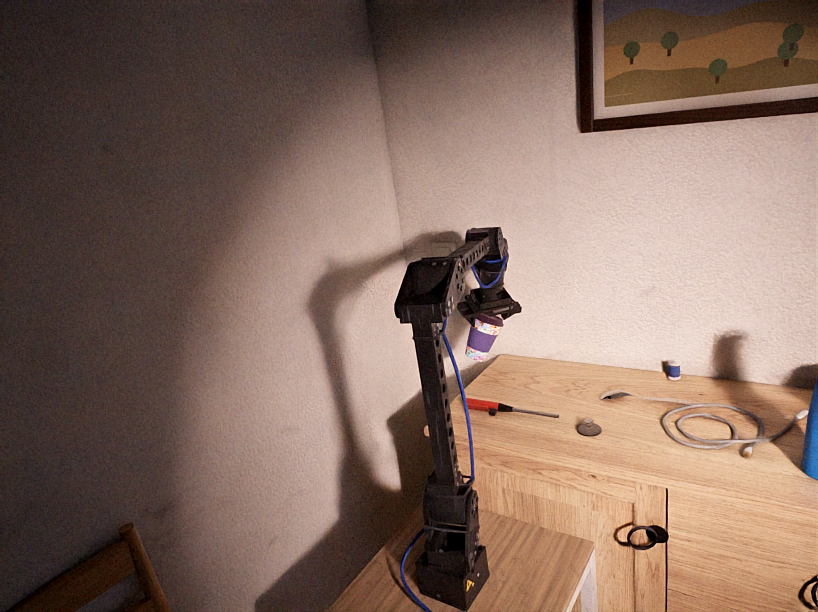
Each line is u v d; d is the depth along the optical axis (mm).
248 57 1230
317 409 1487
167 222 1099
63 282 950
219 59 1170
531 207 1488
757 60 1118
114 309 1024
